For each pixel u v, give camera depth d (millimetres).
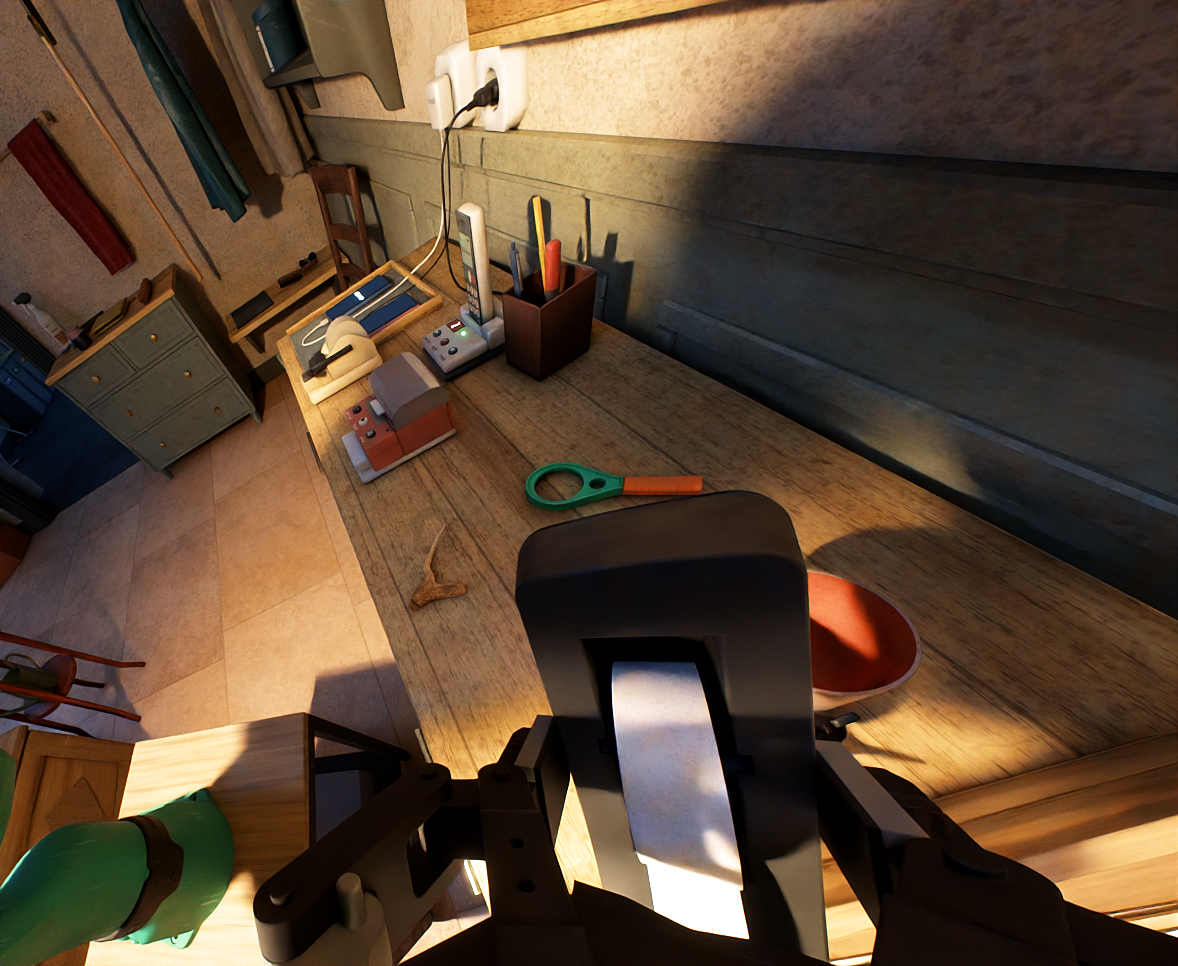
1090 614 230
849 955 170
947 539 271
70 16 1436
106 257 1893
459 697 356
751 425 367
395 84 756
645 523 96
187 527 2162
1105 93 184
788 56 272
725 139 327
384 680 1228
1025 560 251
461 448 509
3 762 358
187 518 2209
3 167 1660
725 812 81
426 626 405
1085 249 198
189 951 500
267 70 1192
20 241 1840
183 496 2354
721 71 309
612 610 88
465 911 874
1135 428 217
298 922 68
